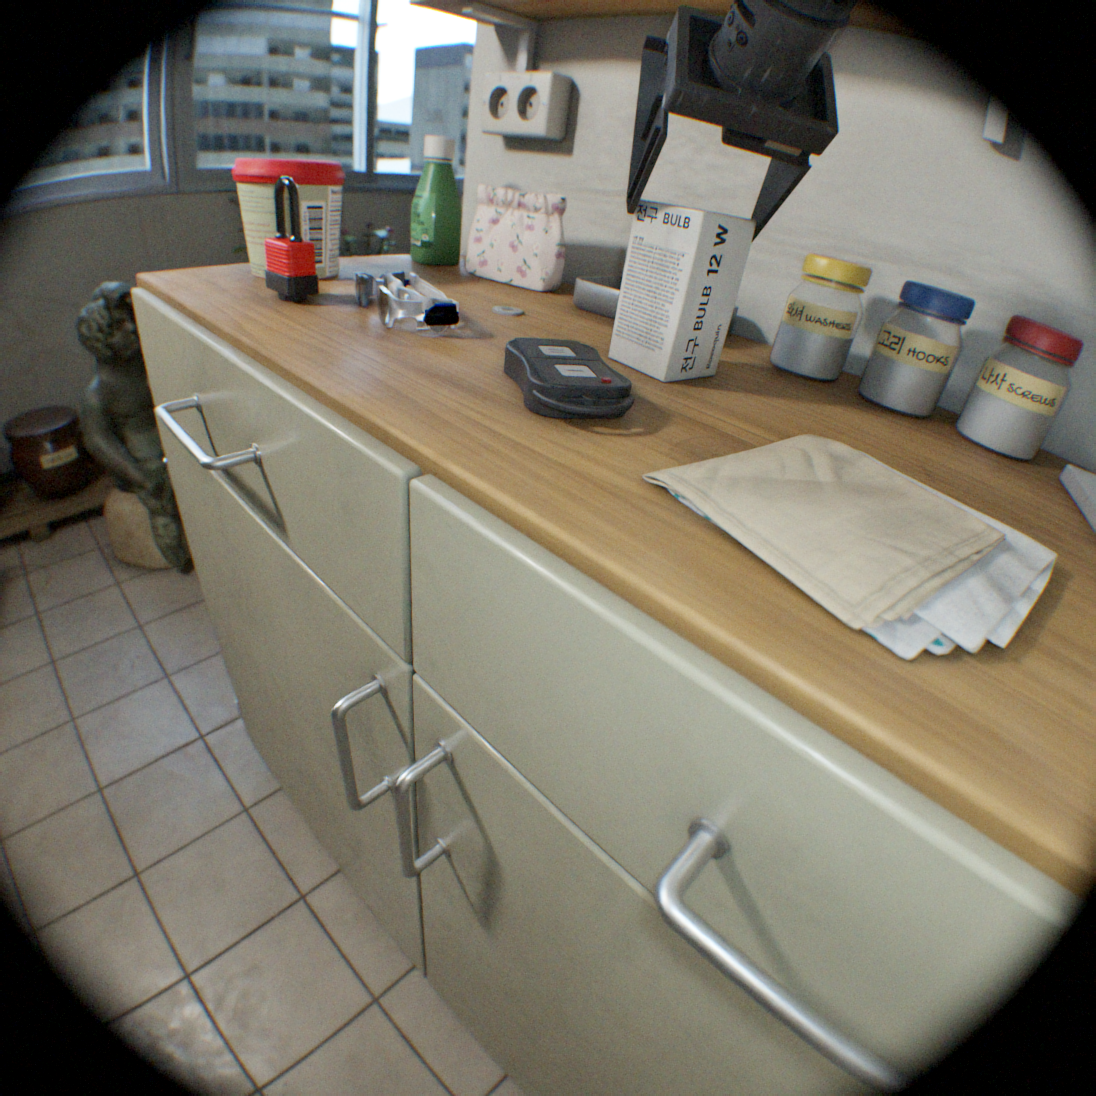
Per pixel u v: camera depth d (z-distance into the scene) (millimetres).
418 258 703
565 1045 421
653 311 393
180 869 834
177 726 1051
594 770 245
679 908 179
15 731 965
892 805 150
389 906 668
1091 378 389
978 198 400
